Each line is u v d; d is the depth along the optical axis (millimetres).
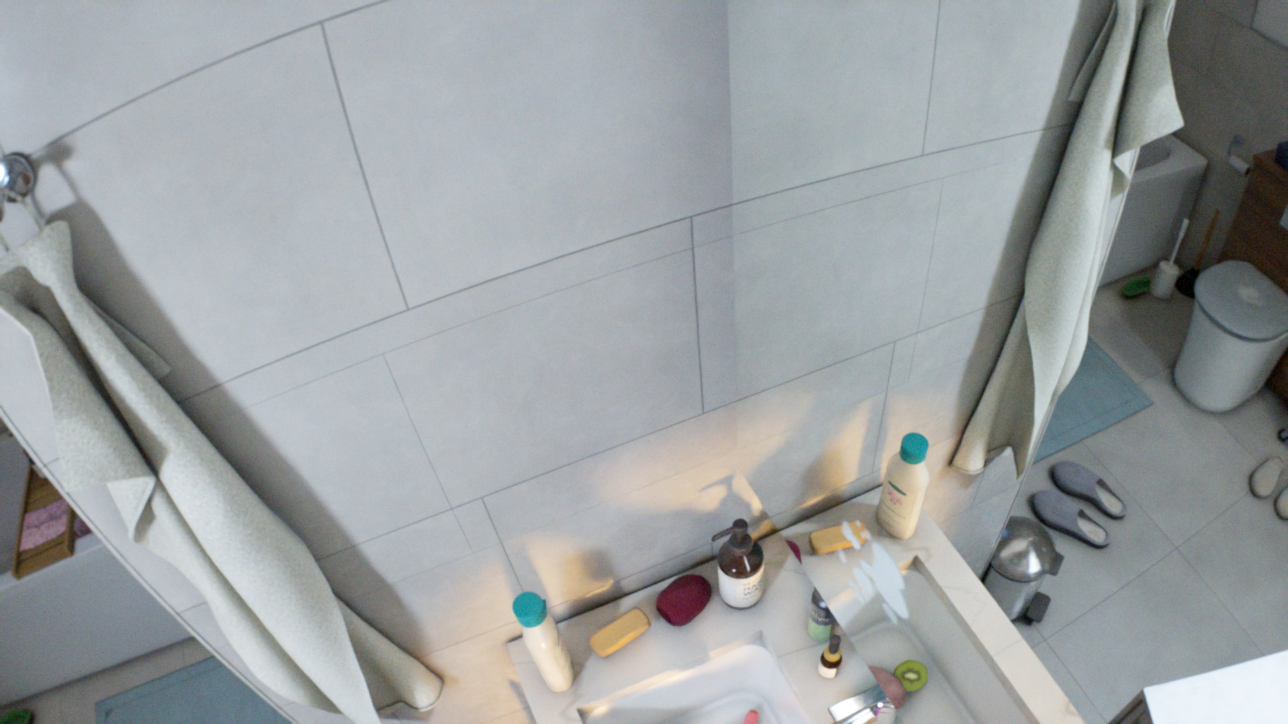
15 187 427
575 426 939
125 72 437
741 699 1277
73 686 1882
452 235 694
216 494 666
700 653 1164
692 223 815
